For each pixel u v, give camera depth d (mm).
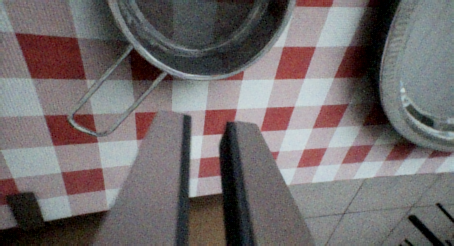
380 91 217
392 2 188
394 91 221
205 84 196
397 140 293
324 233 2080
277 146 256
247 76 201
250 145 62
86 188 227
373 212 2052
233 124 67
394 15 182
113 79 178
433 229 2412
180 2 161
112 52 168
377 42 206
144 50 140
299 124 245
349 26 199
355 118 258
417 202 2092
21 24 151
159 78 158
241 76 200
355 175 315
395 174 331
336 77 223
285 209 52
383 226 2213
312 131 255
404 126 245
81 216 290
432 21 212
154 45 158
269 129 240
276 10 156
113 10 127
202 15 168
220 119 219
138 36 143
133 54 171
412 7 177
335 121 254
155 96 192
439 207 2140
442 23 216
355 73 226
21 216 224
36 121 183
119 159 218
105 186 231
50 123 186
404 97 244
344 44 207
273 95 218
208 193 271
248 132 66
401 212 2136
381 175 326
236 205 51
